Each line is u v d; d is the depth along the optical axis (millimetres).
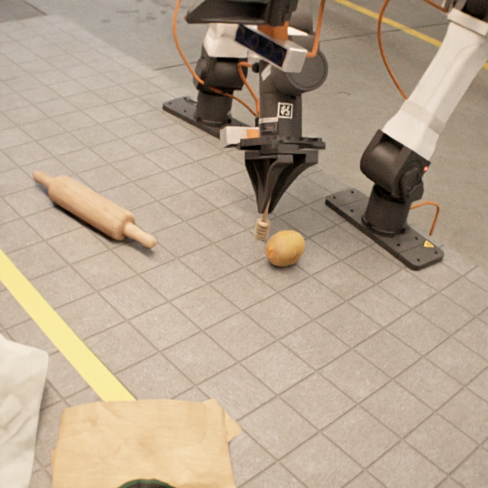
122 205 1032
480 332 905
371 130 3162
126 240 964
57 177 993
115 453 644
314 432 733
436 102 947
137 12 4092
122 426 664
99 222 947
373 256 1015
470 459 726
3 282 855
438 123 966
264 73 919
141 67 1469
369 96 3494
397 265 1005
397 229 1042
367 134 3121
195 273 926
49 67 1412
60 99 1295
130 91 1362
